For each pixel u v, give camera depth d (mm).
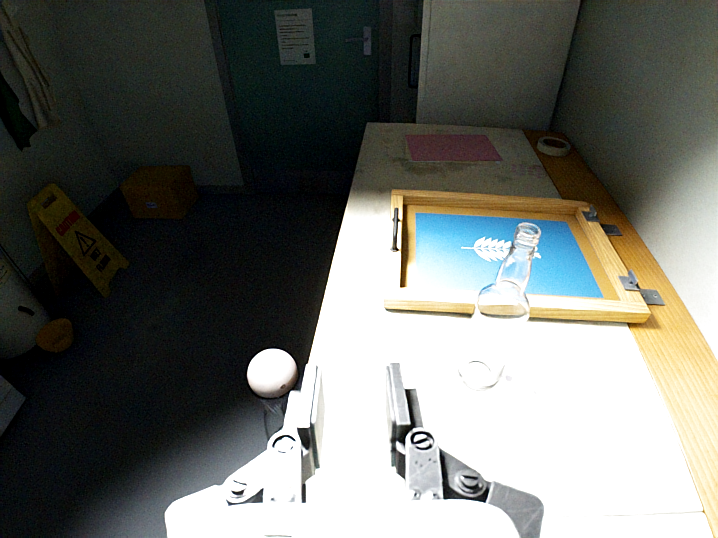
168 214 2494
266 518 104
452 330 685
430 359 640
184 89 2216
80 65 2128
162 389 1558
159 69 2134
